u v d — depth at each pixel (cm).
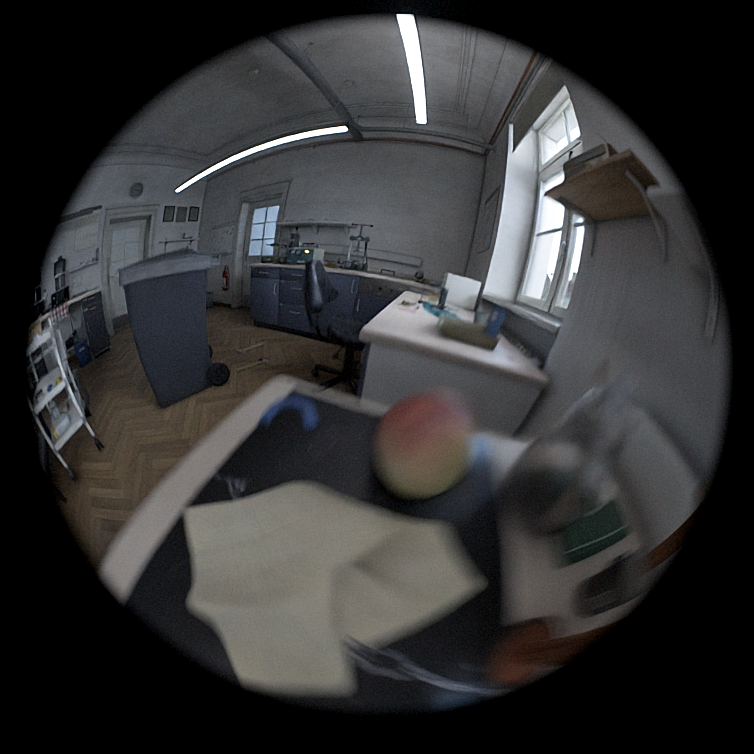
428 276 241.4
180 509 7.6
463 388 59.9
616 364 26.3
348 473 15.7
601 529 7.7
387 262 243.9
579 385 39.5
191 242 254.2
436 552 9.9
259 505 9.7
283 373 168.4
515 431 62.7
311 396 24.0
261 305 234.6
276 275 213.1
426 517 12.9
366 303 208.7
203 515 7.6
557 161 53.5
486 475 17.1
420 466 11.5
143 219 122.1
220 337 205.8
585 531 8.6
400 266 243.0
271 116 99.3
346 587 6.6
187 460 11.6
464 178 170.6
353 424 21.2
